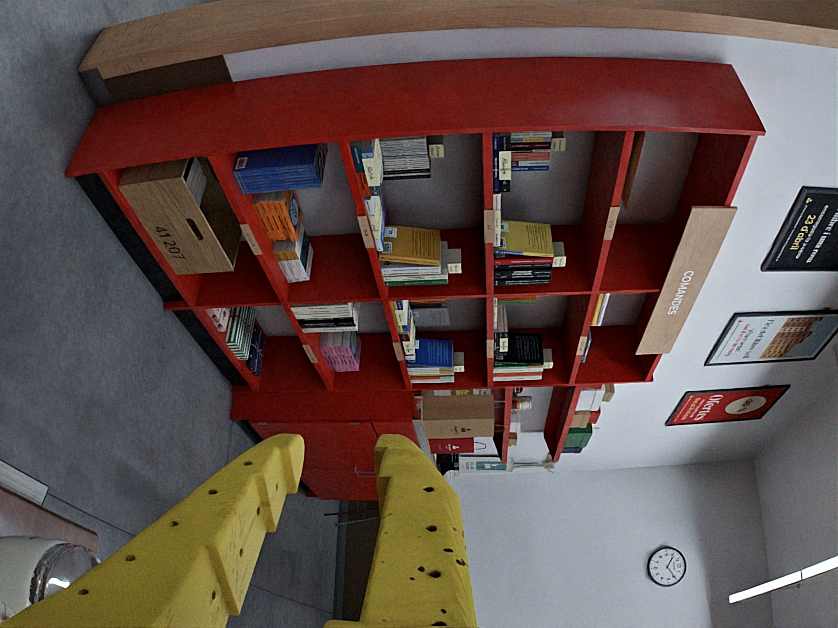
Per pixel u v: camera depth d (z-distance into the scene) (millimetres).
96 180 1632
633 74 1532
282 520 3449
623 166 1549
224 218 2129
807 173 1915
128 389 1924
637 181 2001
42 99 1420
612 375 2698
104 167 1548
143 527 1935
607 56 1592
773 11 1422
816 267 2379
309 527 3987
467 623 72
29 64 1341
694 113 1439
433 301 2465
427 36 1565
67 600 69
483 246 2198
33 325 1433
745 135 1445
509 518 4714
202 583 83
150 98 1686
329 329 2321
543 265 1959
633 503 4665
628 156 1517
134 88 1663
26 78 1337
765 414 3878
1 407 1282
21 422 1357
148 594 74
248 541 99
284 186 1706
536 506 4742
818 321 2774
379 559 84
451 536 88
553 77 1542
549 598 4358
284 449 113
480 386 2733
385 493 105
